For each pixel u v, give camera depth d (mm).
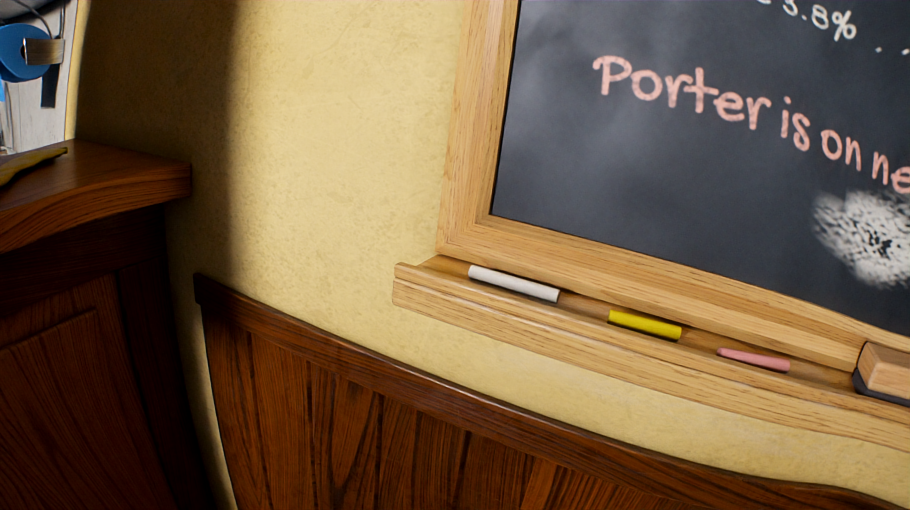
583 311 334
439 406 463
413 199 424
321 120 446
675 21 284
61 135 793
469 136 365
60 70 761
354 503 593
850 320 264
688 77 293
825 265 275
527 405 429
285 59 447
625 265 338
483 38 339
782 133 270
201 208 568
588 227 356
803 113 257
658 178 323
